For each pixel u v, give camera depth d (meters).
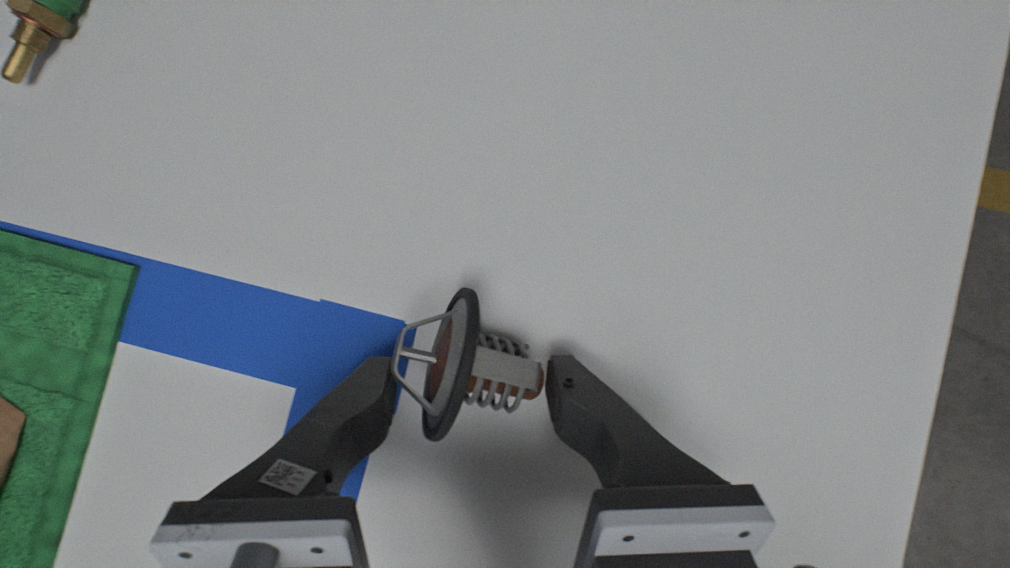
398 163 0.206
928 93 0.199
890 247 0.196
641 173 0.202
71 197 0.210
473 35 0.207
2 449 0.196
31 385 0.202
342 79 0.209
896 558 0.190
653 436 0.144
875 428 0.193
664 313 0.198
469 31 0.208
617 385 0.197
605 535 0.110
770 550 0.192
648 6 0.205
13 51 0.201
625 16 0.205
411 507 0.198
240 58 0.211
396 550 0.197
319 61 0.209
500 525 0.196
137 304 0.206
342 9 0.210
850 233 0.197
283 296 0.204
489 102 0.206
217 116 0.210
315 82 0.209
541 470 0.196
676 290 0.198
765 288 0.197
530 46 0.206
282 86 0.209
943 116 0.198
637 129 0.203
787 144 0.200
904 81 0.200
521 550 0.195
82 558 0.201
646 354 0.197
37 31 0.202
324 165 0.207
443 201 0.204
